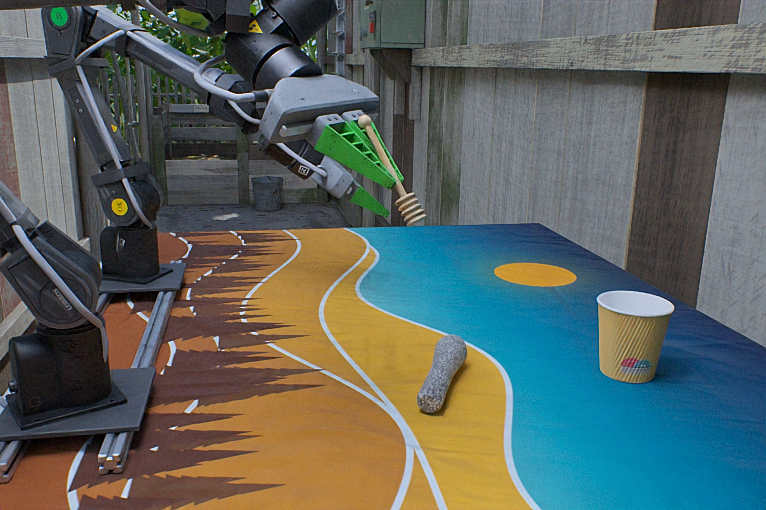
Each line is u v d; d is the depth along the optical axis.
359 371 0.861
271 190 6.049
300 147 1.024
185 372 0.848
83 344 0.681
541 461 0.672
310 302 1.105
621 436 0.721
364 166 0.628
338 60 5.806
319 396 0.794
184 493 0.611
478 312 1.076
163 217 5.774
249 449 0.682
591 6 1.581
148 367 0.798
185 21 7.973
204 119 6.799
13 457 0.633
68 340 0.673
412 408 0.771
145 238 1.096
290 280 1.215
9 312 2.466
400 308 1.086
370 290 1.170
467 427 0.732
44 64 2.983
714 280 1.189
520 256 1.400
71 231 3.336
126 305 1.074
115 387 0.737
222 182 6.313
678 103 1.275
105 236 1.111
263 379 0.833
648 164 1.377
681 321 1.055
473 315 1.062
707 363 0.906
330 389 0.811
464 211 2.573
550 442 0.706
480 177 2.382
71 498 0.601
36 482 0.622
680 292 1.287
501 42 2.018
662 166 1.331
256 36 0.659
